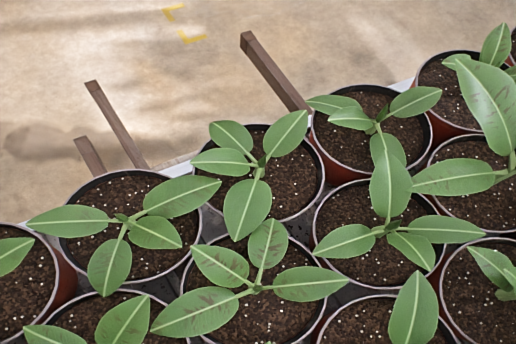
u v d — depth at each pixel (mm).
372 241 560
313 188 643
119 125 971
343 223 625
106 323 468
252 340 557
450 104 717
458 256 623
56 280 548
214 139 615
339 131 681
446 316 583
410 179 555
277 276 536
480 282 609
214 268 491
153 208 556
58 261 572
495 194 661
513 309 598
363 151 671
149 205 557
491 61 666
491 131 526
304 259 602
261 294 577
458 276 610
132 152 949
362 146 673
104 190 615
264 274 588
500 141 544
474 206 651
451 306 594
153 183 625
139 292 551
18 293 552
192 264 579
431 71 740
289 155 658
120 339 470
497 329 587
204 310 507
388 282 600
